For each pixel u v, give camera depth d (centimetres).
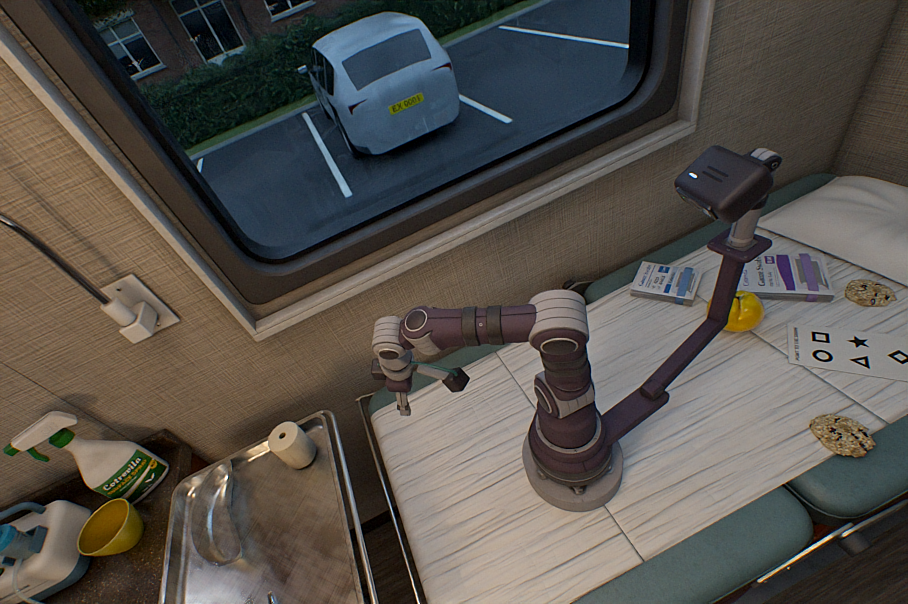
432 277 95.2
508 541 69.9
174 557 70.5
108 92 55.7
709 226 107.7
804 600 112.1
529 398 87.5
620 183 98.2
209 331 83.3
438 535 73.7
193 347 84.2
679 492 67.7
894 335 74.8
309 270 82.0
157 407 90.0
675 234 116.6
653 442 74.2
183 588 67.8
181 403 91.6
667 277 95.6
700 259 100.3
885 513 61.1
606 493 66.5
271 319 83.1
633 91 88.0
